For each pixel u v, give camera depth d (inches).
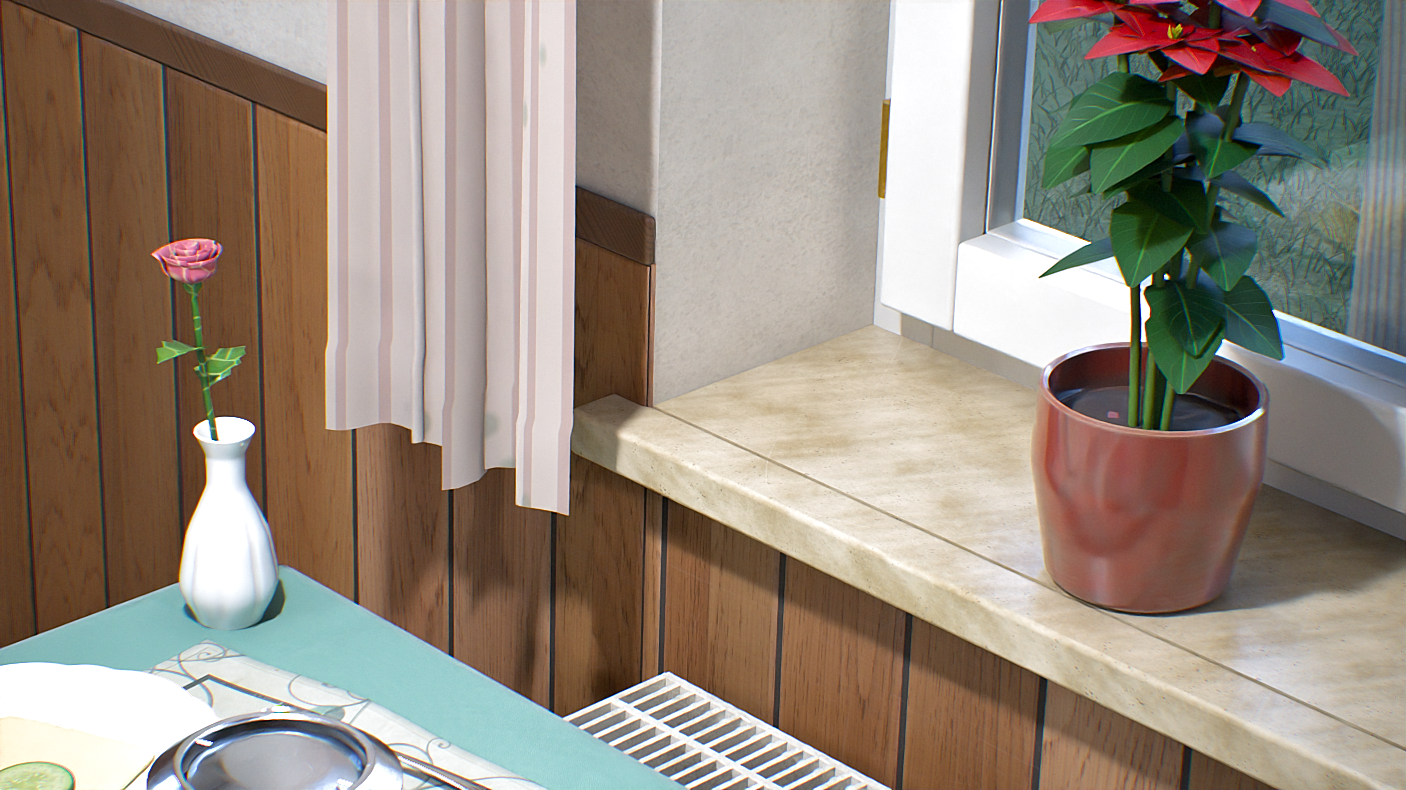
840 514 73.59
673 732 75.71
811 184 80.11
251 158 87.28
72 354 96.27
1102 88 66.01
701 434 77.18
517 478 75.65
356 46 76.40
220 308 90.16
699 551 78.42
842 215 81.28
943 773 74.42
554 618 83.27
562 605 82.79
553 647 83.63
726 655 78.74
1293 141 66.94
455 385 76.27
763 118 78.15
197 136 88.75
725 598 78.20
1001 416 78.55
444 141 75.96
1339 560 72.24
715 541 77.91
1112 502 68.17
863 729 75.93
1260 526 73.63
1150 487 67.83
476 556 84.82
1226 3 64.73
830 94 79.57
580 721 76.38
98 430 96.50
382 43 76.39
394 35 76.06
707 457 76.06
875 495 74.51
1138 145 65.21
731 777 74.46
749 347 80.38
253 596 76.76
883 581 72.11
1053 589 70.72
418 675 75.57
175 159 89.79
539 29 71.42
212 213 89.22
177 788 61.30
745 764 74.67
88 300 94.88
